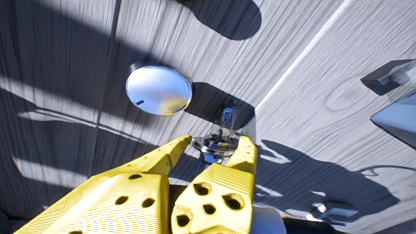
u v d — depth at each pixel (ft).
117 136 0.438
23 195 0.600
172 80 0.237
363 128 0.415
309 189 0.587
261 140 0.438
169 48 0.309
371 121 0.402
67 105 0.376
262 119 0.397
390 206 0.672
